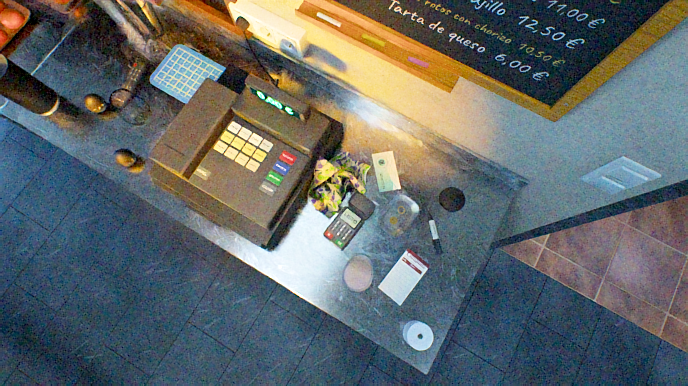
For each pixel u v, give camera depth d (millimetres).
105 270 2054
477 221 1178
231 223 1077
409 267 1136
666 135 724
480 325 1968
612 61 617
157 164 1124
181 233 2102
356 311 1113
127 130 1265
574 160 938
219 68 1319
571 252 2060
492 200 1195
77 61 1332
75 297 2020
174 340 1963
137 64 1308
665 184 843
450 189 1193
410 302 1119
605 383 1896
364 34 864
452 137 1154
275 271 1144
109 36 1357
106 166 1233
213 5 1203
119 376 1921
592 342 1944
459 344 1947
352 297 1123
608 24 578
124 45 1347
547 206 1219
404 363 1925
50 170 2201
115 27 1366
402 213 1180
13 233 2110
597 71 649
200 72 1315
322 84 1272
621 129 770
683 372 1907
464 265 1145
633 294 2003
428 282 1133
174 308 2001
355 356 1935
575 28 612
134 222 2120
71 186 2175
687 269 2033
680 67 595
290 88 1300
